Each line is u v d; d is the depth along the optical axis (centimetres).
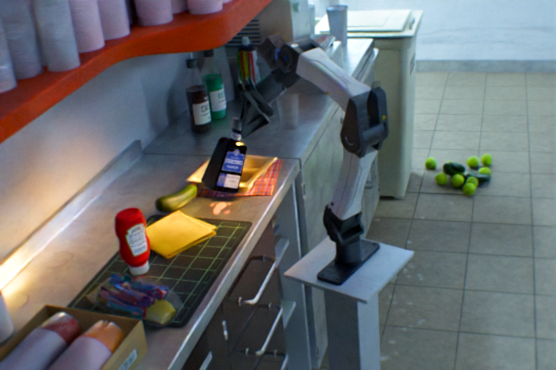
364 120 153.6
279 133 242.1
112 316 143.5
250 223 187.3
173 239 181.3
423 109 513.0
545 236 345.2
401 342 286.2
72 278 172.1
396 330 293.5
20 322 157.3
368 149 160.7
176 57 264.6
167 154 236.4
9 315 154.4
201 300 158.0
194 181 206.1
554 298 300.5
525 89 529.6
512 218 363.9
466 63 575.7
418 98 534.1
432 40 576.4
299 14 275.5
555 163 414.8
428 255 341.5
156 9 194.7
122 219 163.0
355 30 359.6
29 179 184.1
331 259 181.9
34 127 185.2
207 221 190.6
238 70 279.3
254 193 202.6
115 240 187.0
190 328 149.8
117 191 213.8
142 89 240.7
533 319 289.6
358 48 324.4
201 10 202.6
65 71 163.7
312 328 250.9
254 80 262.4
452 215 373.3
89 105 210.0
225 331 166.8
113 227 193.6
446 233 357.8
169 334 148.6
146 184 216.2
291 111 259.9
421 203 388.4
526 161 421.1
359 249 176.0
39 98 149.8
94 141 213.4
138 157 234.9
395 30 353.5
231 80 275.1
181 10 208.6
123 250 165.9
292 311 240.7
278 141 235.9
